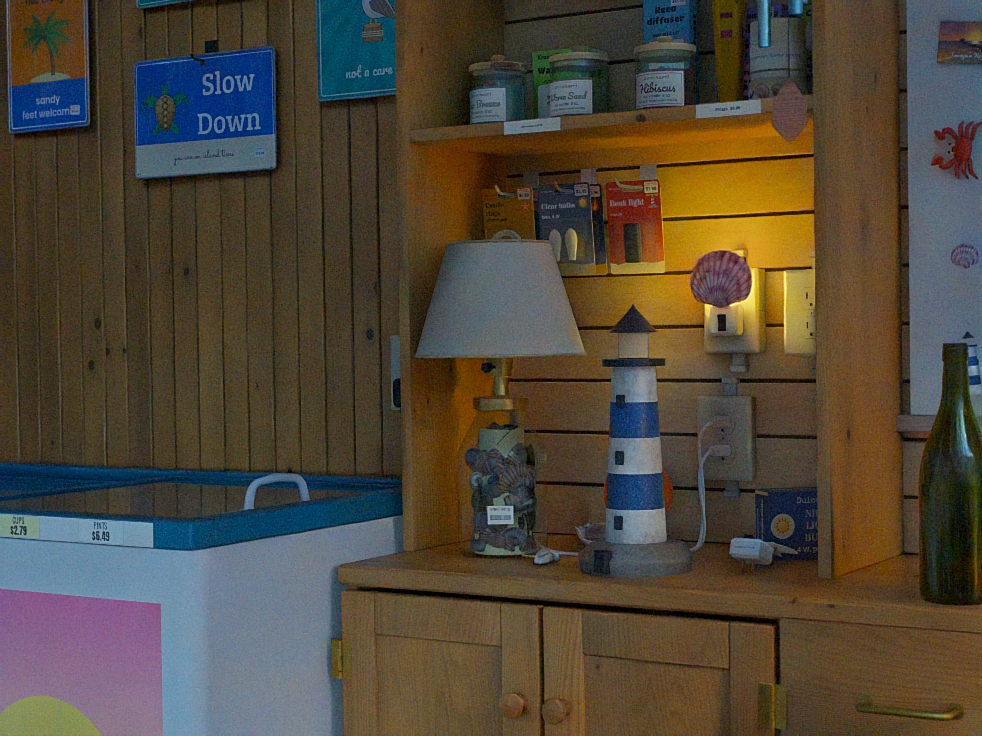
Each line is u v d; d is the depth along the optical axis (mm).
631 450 2168
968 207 2238
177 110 2940
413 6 2416
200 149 2917
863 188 2185
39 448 3171
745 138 2414
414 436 2416
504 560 2309
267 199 2876
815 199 2090
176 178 2980
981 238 2230
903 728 1895
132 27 3024
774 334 2398
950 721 1867
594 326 2551
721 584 2066
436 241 2463
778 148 2388
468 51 2534
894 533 2280
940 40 2247
